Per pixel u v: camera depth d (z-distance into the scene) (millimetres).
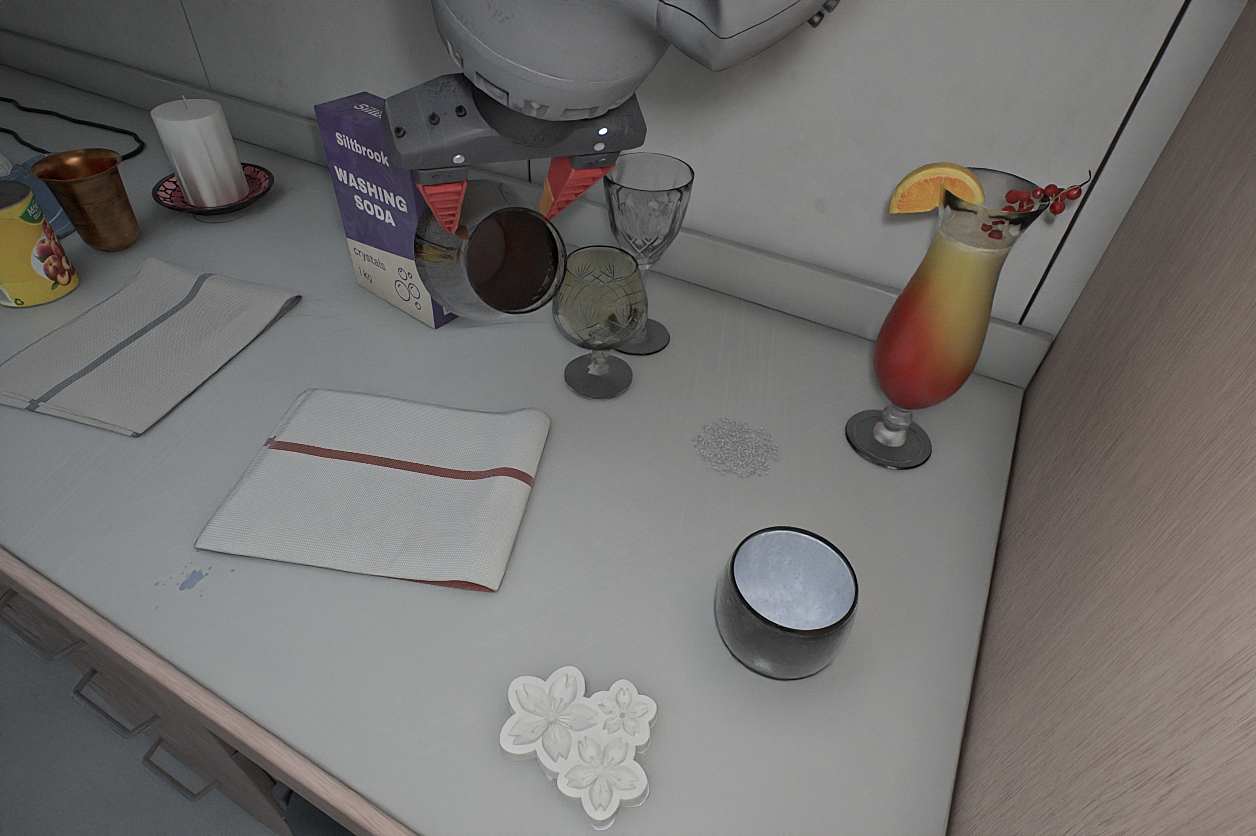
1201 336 324
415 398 639
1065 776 283
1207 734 205
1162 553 277
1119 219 579
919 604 501
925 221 654
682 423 630
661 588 501
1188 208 418
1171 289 390
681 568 515
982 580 519
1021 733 348
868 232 686
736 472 588
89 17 1064
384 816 379
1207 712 209
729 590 424
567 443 605
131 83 1085
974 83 571
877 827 393
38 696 1321
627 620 481
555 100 278
